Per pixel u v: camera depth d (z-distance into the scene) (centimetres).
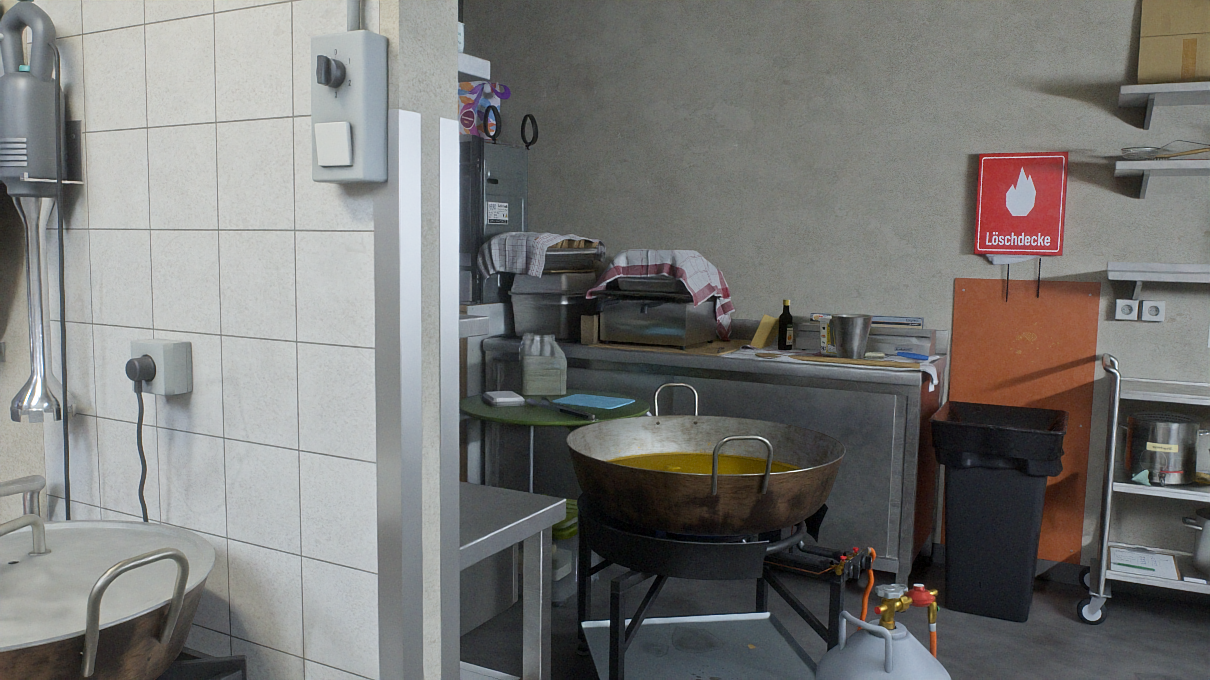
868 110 396.5
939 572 386.7
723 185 429.9
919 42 384.5
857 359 346.5
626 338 395.6
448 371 127.0
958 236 383.9
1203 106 339.6
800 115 410.4
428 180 121.0
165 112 135.3
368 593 124.4
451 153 124.6
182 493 140.6
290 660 132.6
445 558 129.1
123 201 141.4
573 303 421.7
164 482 142.4
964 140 379.6
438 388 125.6
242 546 135.3
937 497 393.4
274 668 134.4
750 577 243.4
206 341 135.2
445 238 124.6
